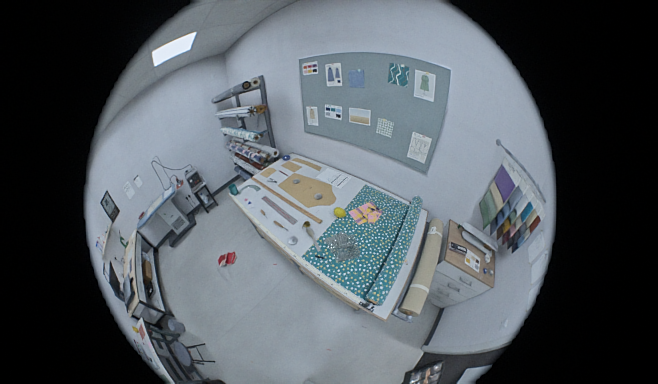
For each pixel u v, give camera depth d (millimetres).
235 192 1339
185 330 817
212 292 1380
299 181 1435
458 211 878
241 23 536
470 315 501
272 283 1568
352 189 1334
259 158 1695
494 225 456
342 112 1109
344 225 1068
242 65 1327
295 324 1222
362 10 326
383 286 623
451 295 835
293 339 1090
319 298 1443
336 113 1149
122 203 738
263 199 1289
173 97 1065
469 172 666
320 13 461
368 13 334
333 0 300
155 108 856
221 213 2382
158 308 727
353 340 1059
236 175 3032
